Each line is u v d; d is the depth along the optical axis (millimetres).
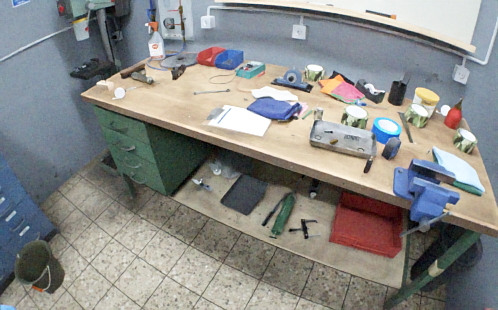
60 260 1334
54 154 1739
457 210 591
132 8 1653
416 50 1004
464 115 1031
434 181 577
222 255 1461
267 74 1295
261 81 1225
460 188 650
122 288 1252
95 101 1157
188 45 1648
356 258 1200
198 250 1484
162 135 1243
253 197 1543
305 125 926
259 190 1587
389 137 813
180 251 1474
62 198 1757
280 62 1424
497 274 724
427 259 1105
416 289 907
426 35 859
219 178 1674
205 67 1388
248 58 1505
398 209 1307
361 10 1016
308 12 1166
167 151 1318
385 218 1369
